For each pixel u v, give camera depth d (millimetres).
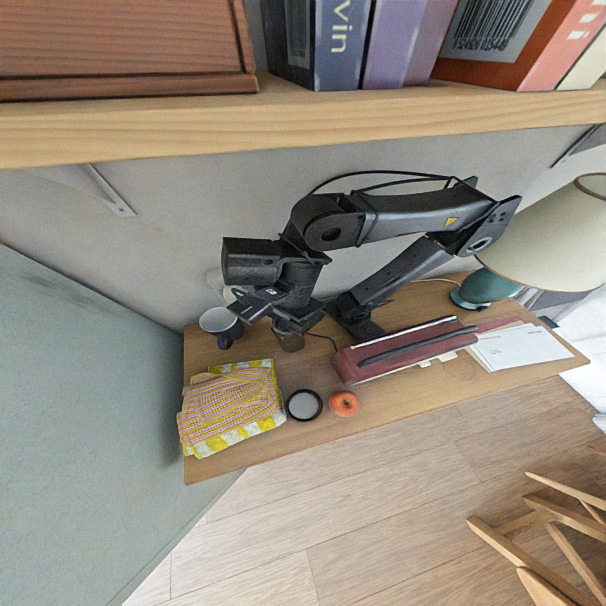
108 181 252
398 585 764
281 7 122
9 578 192
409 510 886
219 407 406
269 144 109
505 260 412
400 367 380
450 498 909
